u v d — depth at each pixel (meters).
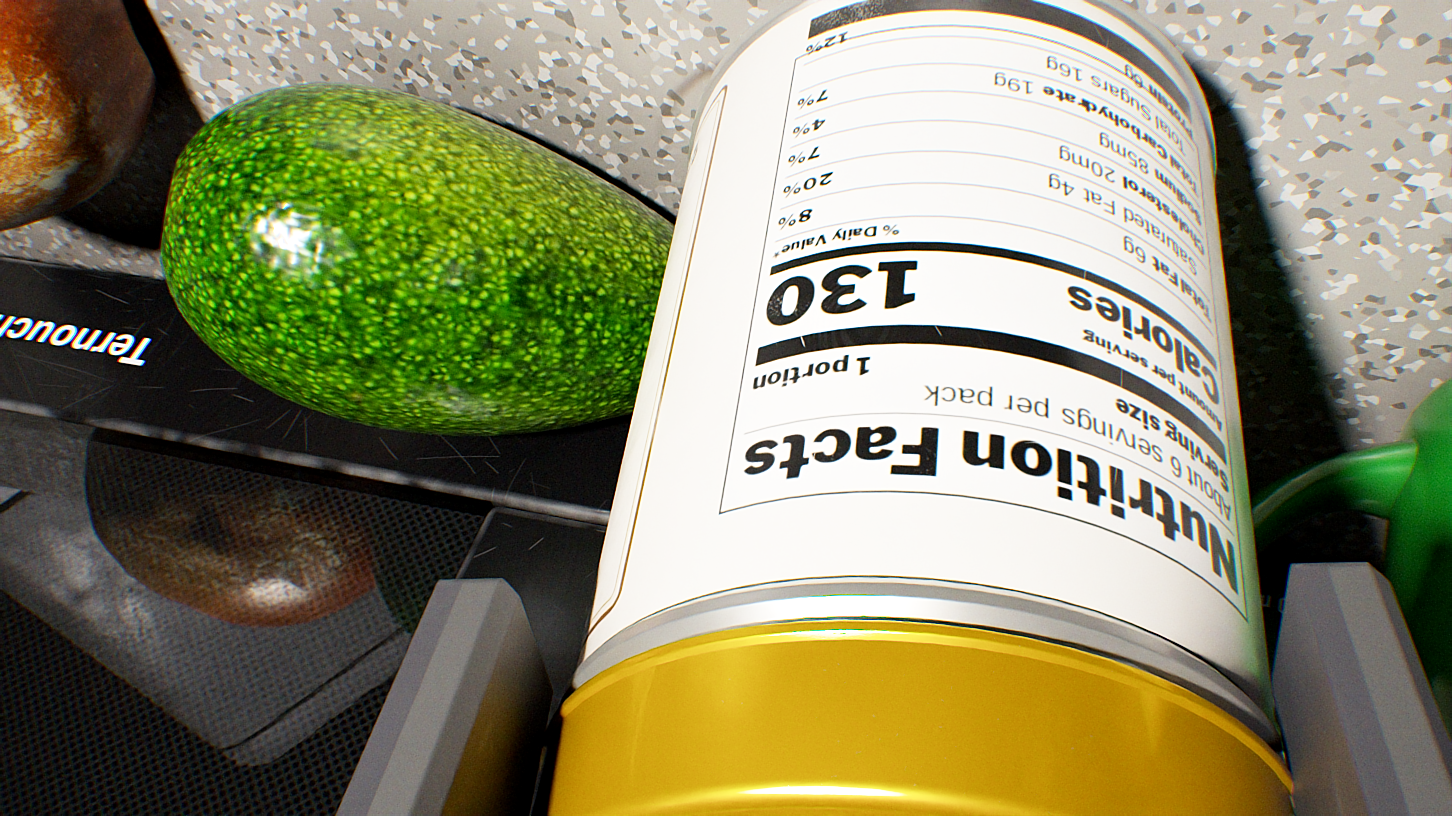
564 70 0.291
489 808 0.144
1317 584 0.139
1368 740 0.123
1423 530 0.260
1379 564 0.334
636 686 0.144
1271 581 0.336
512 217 0.272
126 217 0.387
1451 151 0.240
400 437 0.328
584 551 0.300
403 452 0.325
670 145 0.298
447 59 0.299
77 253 0.411
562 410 0.292
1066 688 0.132
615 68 0.286
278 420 0.338
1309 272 0.271
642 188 0.312
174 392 0.350
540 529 0.306
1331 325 0.280
